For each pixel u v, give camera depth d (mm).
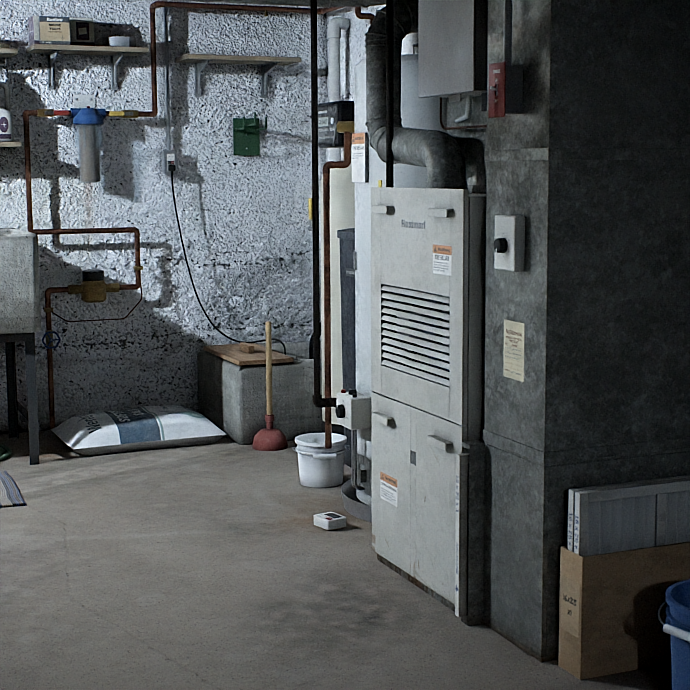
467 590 3073
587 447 2812
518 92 2763
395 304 3353
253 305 5713
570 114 2695
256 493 4337
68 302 5390
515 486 2894
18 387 5351
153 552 3670
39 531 3892
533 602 2849
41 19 5034
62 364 5407
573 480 2808
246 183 5633
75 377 5432
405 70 3767
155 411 5202
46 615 3153
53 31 5053
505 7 2754
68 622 3103
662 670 2785
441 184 3279
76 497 4297
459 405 3039
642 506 2794
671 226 2829
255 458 4866
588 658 2737
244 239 5664
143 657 2876
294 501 4229
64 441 5003
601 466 2833
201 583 3391
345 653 2893
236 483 4477
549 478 2784
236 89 5560
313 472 4397
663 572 2787
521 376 2841
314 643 2956
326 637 2993
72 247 5380
